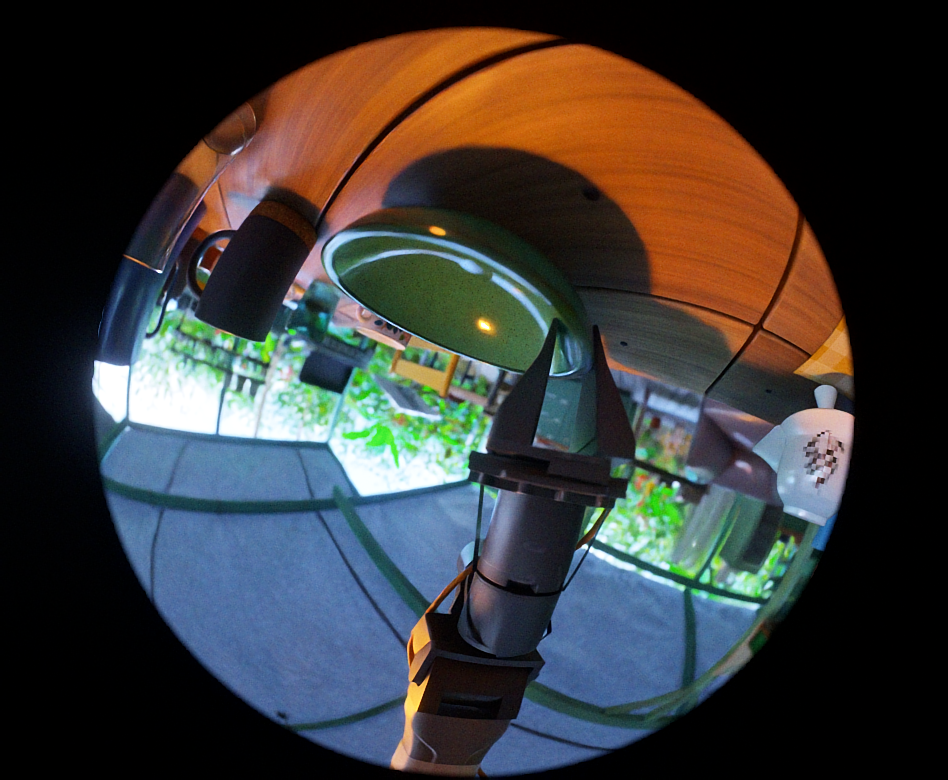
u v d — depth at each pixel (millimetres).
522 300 152
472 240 55
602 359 111
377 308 177
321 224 128
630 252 76
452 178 72
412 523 2217
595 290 120
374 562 1416
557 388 2771
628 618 1176
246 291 103
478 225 58
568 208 70
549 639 1053
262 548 1024
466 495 3362
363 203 99
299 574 1000
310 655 470
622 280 97
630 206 52
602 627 1130
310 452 2823
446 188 80
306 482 2140
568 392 2673
